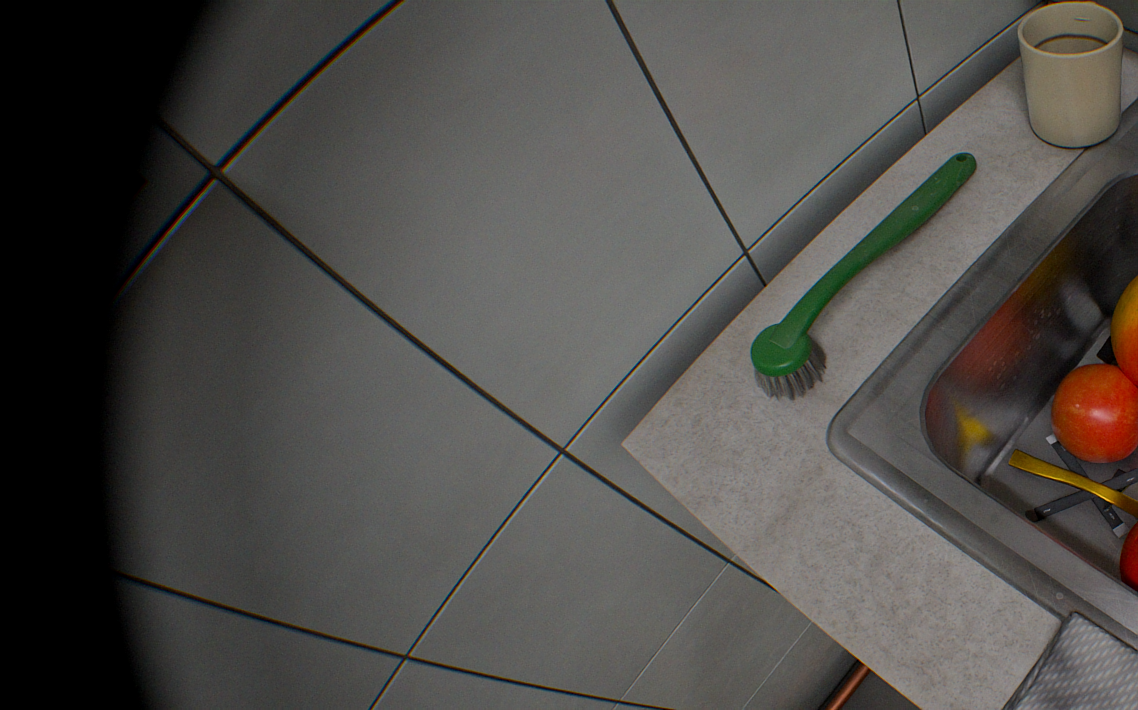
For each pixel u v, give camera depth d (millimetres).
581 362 429
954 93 615
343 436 290
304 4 178
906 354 492
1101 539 614
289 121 197
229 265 200
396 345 300
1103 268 631
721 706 880
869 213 551
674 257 455
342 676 340
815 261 533
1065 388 595
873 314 511
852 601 427
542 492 450
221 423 221
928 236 539
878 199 557
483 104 279
